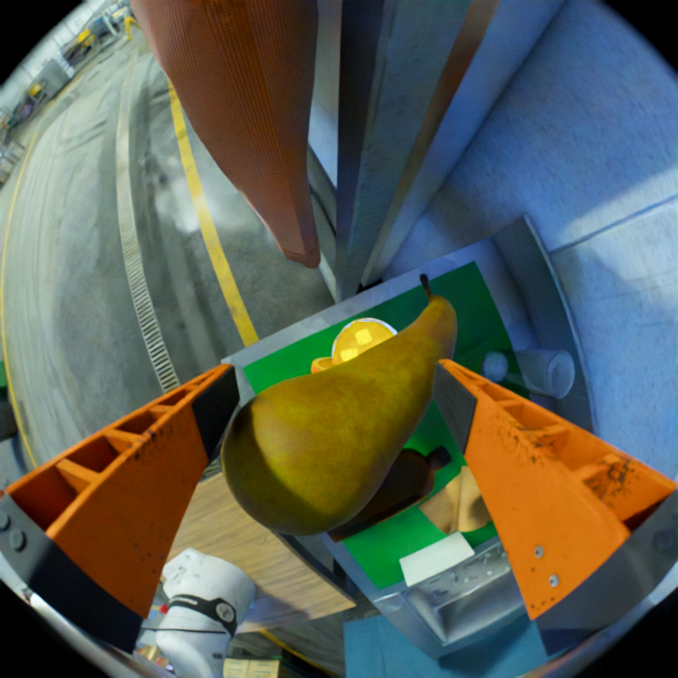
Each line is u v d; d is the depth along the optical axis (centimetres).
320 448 7.7
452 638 39.9
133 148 129.6
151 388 126.1
